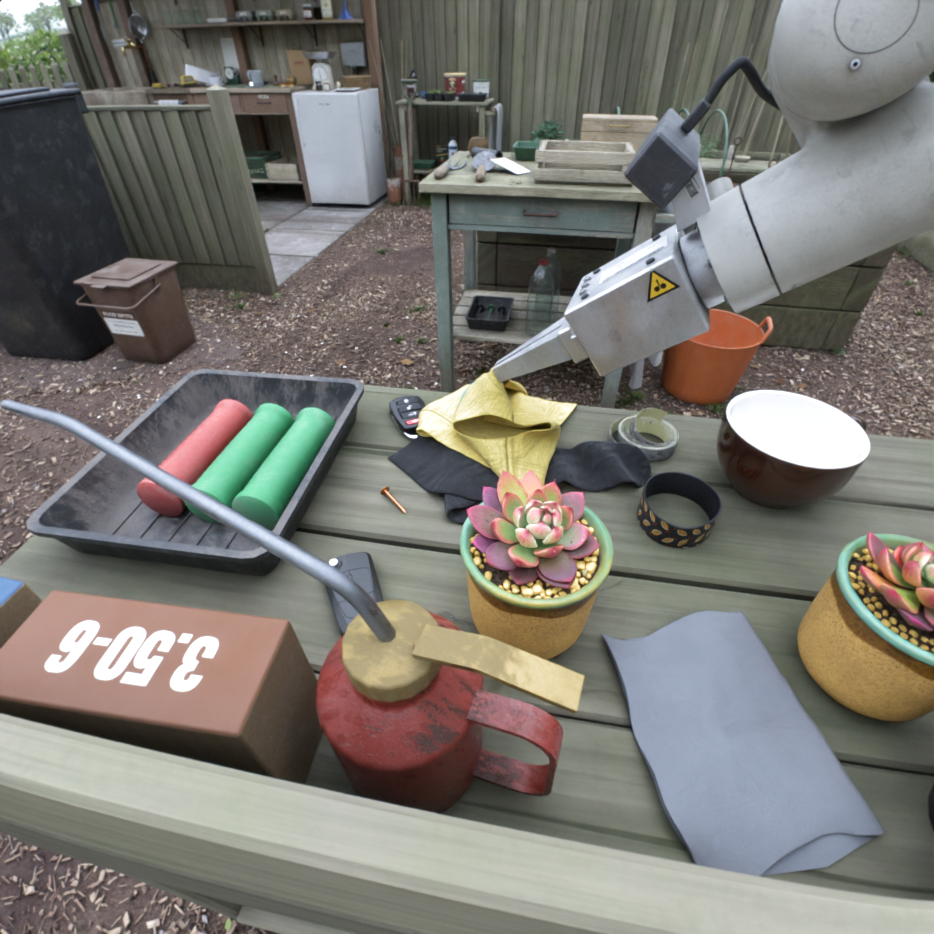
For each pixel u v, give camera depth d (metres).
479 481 0.443
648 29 3.816
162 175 2.579
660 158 0.259
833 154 0.265
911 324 2.619
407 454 0.480
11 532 1.486
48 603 0.240
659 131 0.254
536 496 0.292
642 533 0.407
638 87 4.063
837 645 0.277
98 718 0.203
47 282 2.052
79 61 4.558
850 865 0.239
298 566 0.185
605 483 0.443
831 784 0.260
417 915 0.178
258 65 4.311
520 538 0.272
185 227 2.755
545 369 2.254
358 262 3.327
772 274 0.307
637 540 0.401
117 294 2.044
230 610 0.353
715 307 2.340
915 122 0.242
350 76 3.997
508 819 0.256
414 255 3.428
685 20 3.738
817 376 2.213
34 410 0.187
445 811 0.259
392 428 0.519
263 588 0.367
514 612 0.272
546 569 0.275
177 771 0.158
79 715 0.204
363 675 0.193
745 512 0.425
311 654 0.328
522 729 0.206
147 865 0.242
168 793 0.153
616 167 1.608
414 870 0.139
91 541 0.352
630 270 0.338
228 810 0.150
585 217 1.532
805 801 0.256
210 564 0.366
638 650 0.326
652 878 0.138
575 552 0.284
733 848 0.245
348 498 0.438
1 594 0.244
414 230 3.882
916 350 2.386
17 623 0.249
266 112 4.053
